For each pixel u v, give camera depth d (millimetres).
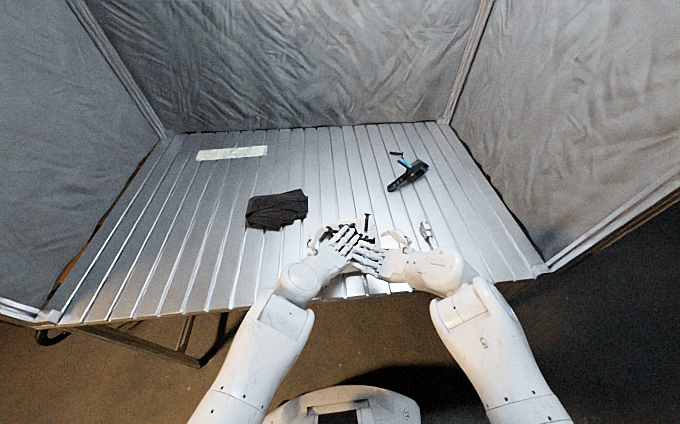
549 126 659
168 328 1306
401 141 1063
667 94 427
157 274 656
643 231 1736
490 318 311
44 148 633
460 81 1012
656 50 436
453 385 1151
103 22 783
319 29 854
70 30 721
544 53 655
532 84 694
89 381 1153
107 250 703
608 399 1119
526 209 751
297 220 777
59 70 688
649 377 1175
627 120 487
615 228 486
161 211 802
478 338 312
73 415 1074
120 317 584
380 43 905
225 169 936
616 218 487
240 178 909
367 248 661
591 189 559
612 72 503
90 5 751
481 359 301
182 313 601
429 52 945
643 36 451
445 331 344
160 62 885
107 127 828
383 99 1077
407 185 884
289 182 891
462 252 705
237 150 1014
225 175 916
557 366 1202
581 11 554
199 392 1128
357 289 632
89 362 1203
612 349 1252
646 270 1540
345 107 1075
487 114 902
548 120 659
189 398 1114
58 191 662
